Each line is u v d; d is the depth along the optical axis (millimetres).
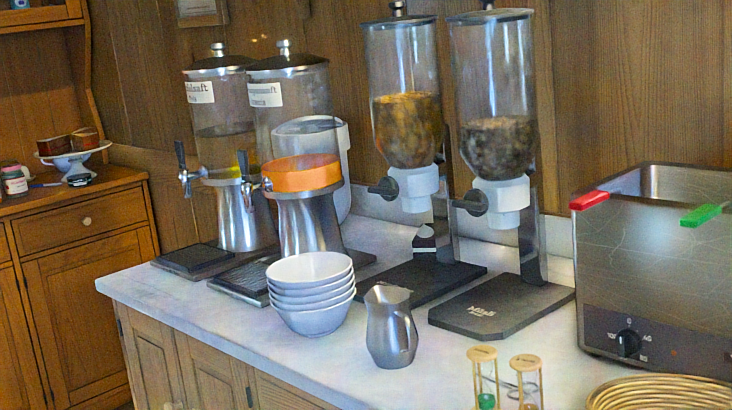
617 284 1113
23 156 3118
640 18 1387
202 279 1728
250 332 1425
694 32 1323
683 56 1348
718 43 1299
